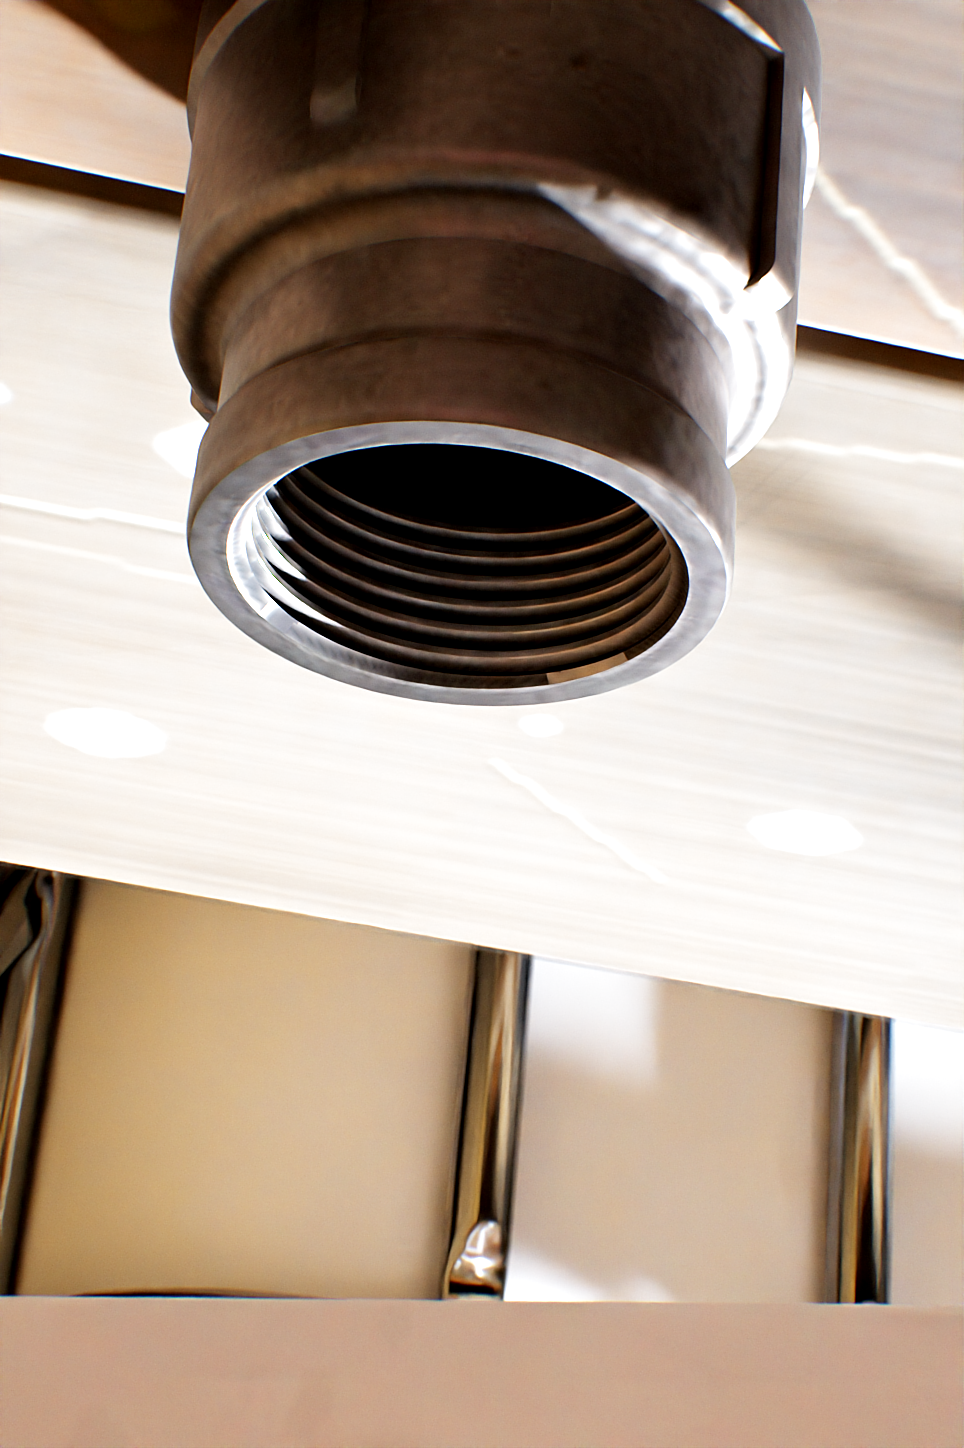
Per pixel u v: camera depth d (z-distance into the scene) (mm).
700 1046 1170
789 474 310
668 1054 1163
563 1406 118
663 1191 1138
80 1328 122
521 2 231
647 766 363
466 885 393
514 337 222
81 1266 1123
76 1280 1122
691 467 225
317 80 231
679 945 404
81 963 1214
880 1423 117
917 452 305
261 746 366
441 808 376
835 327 288
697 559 230
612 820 375
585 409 220
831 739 354
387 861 389
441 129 225
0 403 310
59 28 261
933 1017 416
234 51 242
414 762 367
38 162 282
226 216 232
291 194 228
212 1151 1114
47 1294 1134
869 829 372
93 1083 1166
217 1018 1141
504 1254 1084
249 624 243
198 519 231
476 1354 121
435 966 1147
